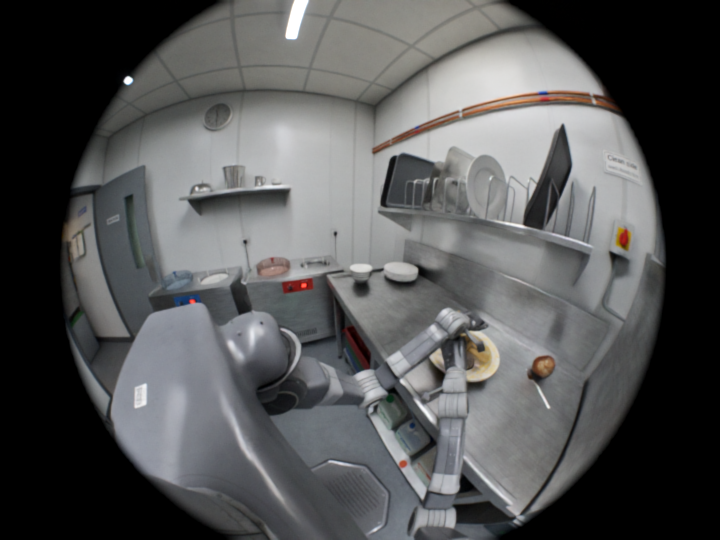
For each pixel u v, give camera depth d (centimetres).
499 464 18.7
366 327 73.7
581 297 38.7
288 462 6.2
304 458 69.3
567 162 31.0
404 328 76.1
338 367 147.5
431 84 83.6
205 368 9.1
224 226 136.5
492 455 21.9
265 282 123.8
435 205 76.5
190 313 14.8
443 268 113.2
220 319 114.5
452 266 105.8
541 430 21.7
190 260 128.2
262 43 45.0
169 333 11.0
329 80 104.6
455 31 35.3
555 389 32.1
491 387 42.6
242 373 13.7
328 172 163.6
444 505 12.2
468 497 19.1
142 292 93.9
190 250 125.7
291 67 79.4
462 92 67.2
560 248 47.3
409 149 124.9
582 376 29.7
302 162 149.0
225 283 113.6
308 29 42.7
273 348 17.2
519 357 51.8
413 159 83.6
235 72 64.9
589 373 28.2
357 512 31.1
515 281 68.2
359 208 192.9
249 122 111.4
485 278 84.4
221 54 38.9
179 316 13.8
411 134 114.9
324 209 176.2
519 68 30.1
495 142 63.7
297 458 8.0
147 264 92.1
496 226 49.6
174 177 95.3
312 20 35.2
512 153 57.8
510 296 71.1
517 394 37.0
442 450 22.1
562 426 18.2
